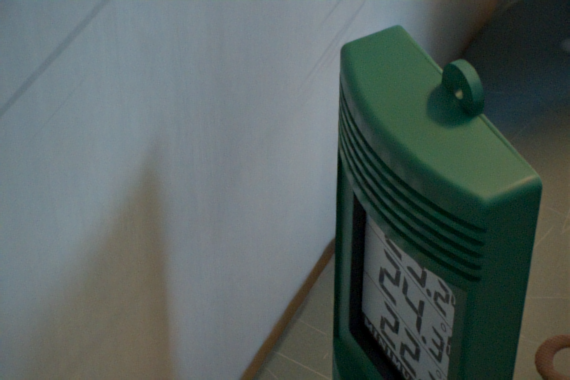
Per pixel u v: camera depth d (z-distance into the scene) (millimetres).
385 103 413
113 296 430
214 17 431
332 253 603
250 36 459
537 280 577
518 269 414
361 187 432
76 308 411
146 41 398
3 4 331
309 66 512
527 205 397
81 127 381
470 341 426
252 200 504
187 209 458
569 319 564
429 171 397
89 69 375
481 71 656
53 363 410
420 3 601
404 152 402
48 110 363
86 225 401
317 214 570
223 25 438
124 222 421
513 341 436
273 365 551
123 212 418
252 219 510
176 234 456
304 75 511
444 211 401
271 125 498
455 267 409
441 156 400
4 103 344
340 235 484
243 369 551
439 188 395
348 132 430
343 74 426
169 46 411
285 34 483
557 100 643
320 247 587
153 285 453
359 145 424
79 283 408
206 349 511
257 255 526
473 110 408
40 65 353
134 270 437
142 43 396
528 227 404
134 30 390
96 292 419
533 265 582
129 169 413
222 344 523
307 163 542
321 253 590
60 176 379
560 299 570
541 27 675
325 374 548
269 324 561
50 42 354
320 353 554
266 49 473
